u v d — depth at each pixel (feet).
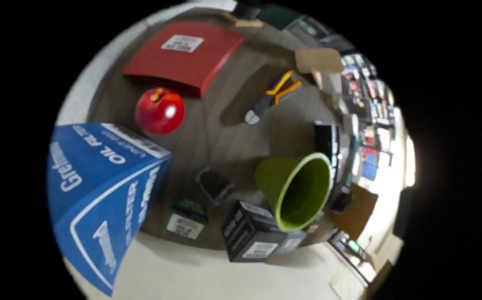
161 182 0.576
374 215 3.921
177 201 0.544
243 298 0.506
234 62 0.414
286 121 0.625
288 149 0.703
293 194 0.631
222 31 0.206
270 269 0.870
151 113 0.276
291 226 0.465
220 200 0.555
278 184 0.393
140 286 0.298
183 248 0.770
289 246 0.748
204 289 0.503
